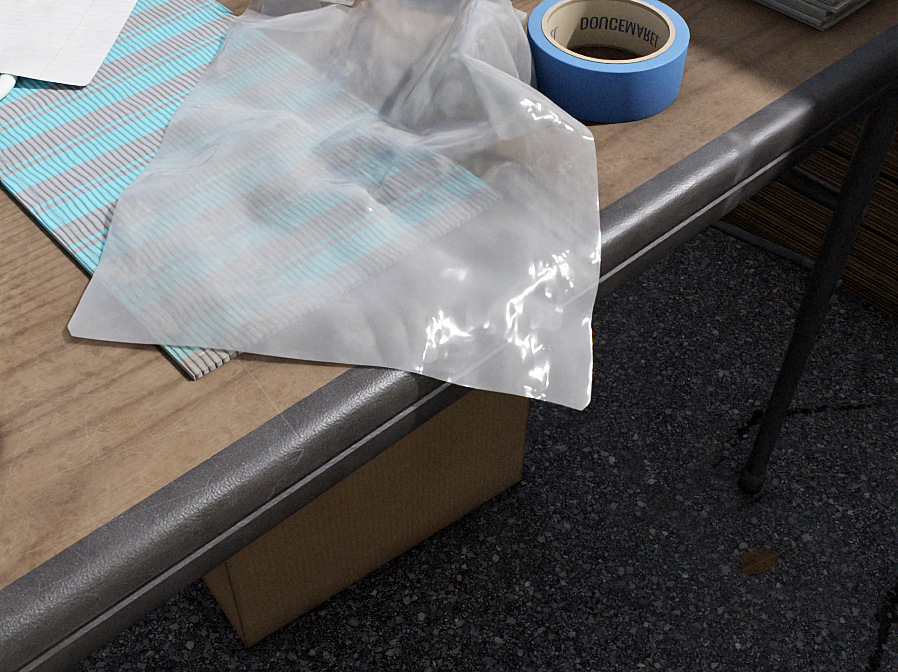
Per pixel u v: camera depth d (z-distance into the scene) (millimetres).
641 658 1200
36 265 552
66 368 503
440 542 1302
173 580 462
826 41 718
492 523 1323
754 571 1278
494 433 1248
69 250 556
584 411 1450
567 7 680
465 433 1206
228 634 1213
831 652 1208
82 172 602
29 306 531
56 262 554
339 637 1213
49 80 656
